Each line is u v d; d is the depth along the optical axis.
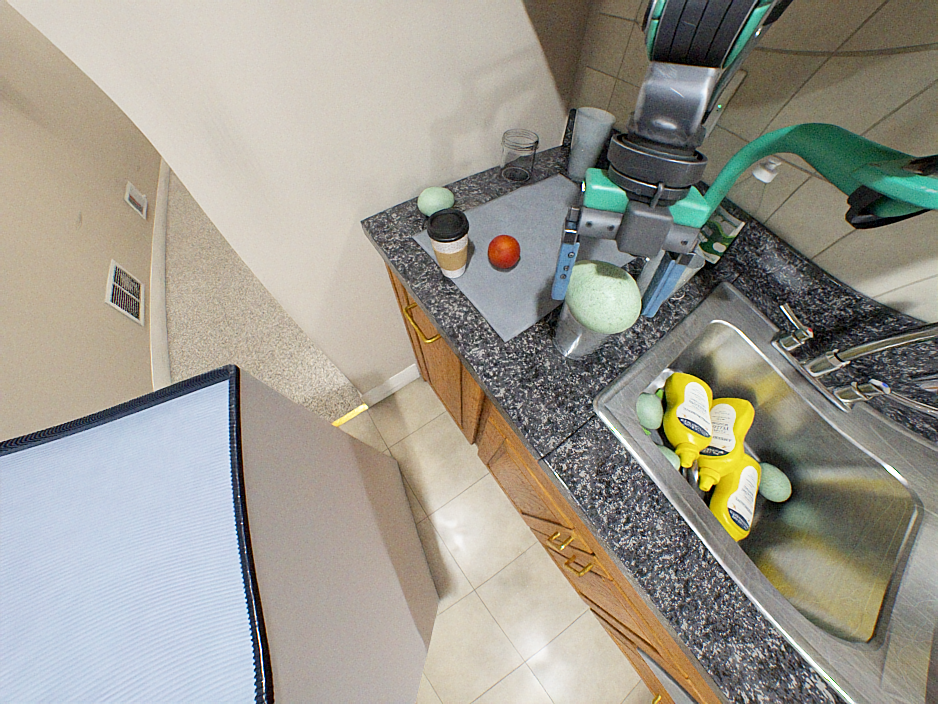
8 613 0.220
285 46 0.312
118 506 0.259
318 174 0.488
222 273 1.777
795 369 0.409
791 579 0.320
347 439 0.677
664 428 0.492
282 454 0.373
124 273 1.374
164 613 0.215
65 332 0.900
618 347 0.439
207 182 0.383
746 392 0.477
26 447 0.288
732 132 0.414
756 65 0.346
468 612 0.943
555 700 0.784
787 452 0.439
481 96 0.540
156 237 1.886
